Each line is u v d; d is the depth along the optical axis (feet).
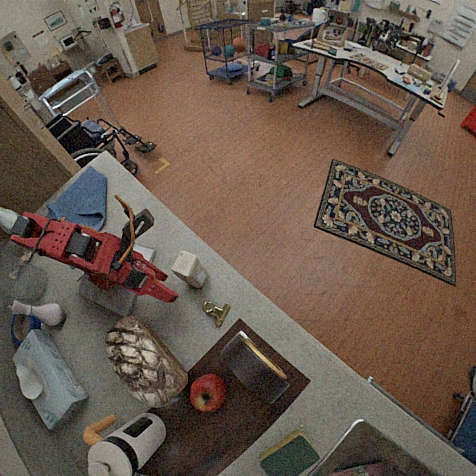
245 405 1.045
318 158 5.782
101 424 0.787
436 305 3.779
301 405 1.028
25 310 0.976
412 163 5.684
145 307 1.327
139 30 7.743
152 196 1.730
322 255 4.501
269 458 0.828
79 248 0.739
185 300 1.339
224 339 1.220
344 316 3.913
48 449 0.770
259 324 1.253
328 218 4.853
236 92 7.752
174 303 1.333
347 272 4.300
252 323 1.258
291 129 6.426
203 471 0.866
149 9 11.128
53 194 1.880
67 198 1.808
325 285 4.214
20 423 0.750
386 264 4.309
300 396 1.052
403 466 0.750
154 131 6.840
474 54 6.257
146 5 10.706
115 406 1.042
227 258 4.591
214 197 5.319
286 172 5.575
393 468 1.075
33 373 0.945
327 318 3.926
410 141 6.200
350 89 7.866
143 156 6.254
